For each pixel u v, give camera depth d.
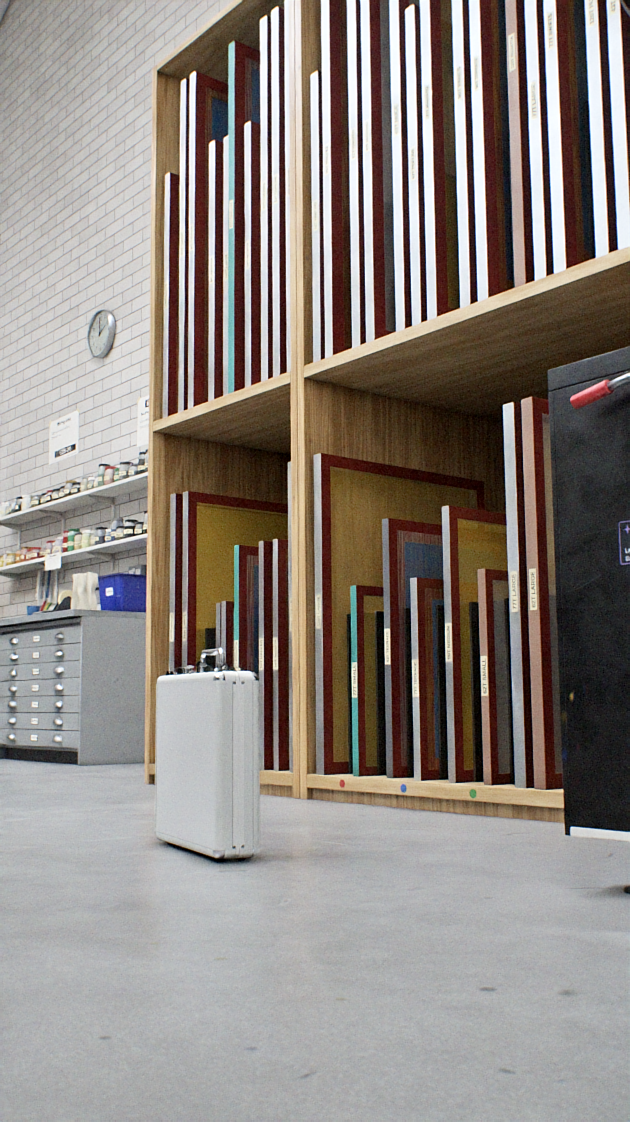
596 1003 1.159
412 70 3.524
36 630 6.265
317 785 3.582
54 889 1.905
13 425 8.213
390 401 4.056
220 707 2.220
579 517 1.875
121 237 7.170
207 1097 0.893
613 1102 0.874
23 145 8.468
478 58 3.300
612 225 2.910
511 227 3.290
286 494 4.949
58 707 5.950
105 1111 0.864
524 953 1.392
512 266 3.275
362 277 3.651
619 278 2.933
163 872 2.086
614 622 1.806
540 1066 0.961
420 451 4.128
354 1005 1.160
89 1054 1.005
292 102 3.975
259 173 4.242
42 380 7.897
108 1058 0.993
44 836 2.673
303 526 3.740
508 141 3.326
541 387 3.947
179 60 4.672
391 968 1.319
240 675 2.248
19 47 8.672
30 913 1.687
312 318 3.857
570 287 2.994
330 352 3.725
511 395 4.047
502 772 3.205
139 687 5.991
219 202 4.364
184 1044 1.032
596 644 1.829
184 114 4.570
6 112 8.769
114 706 5.883
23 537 7.936
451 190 3.547
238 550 4.076
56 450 7.642
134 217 7.059
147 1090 0.910
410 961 1.354
